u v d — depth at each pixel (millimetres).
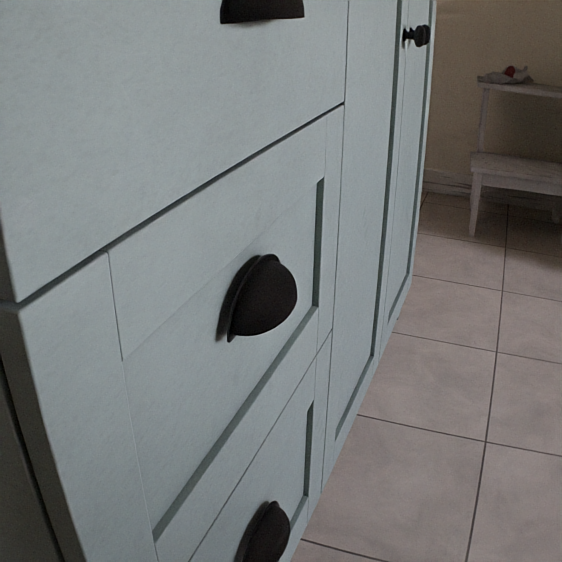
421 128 1230
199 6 296
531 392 1213
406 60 904
